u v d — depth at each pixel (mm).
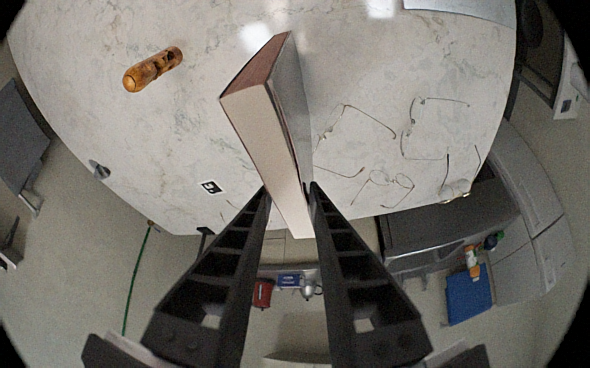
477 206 662
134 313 774
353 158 368
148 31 167
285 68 94
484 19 81
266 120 75
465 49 145
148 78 160
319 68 233
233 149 369
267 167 97
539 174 406
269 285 1206
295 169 97
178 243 1372
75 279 471
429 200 471
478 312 571
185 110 294
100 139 338
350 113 288
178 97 272
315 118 303
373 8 150
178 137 345
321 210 99
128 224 967
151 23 158
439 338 681
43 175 385
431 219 769
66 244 484
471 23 105
